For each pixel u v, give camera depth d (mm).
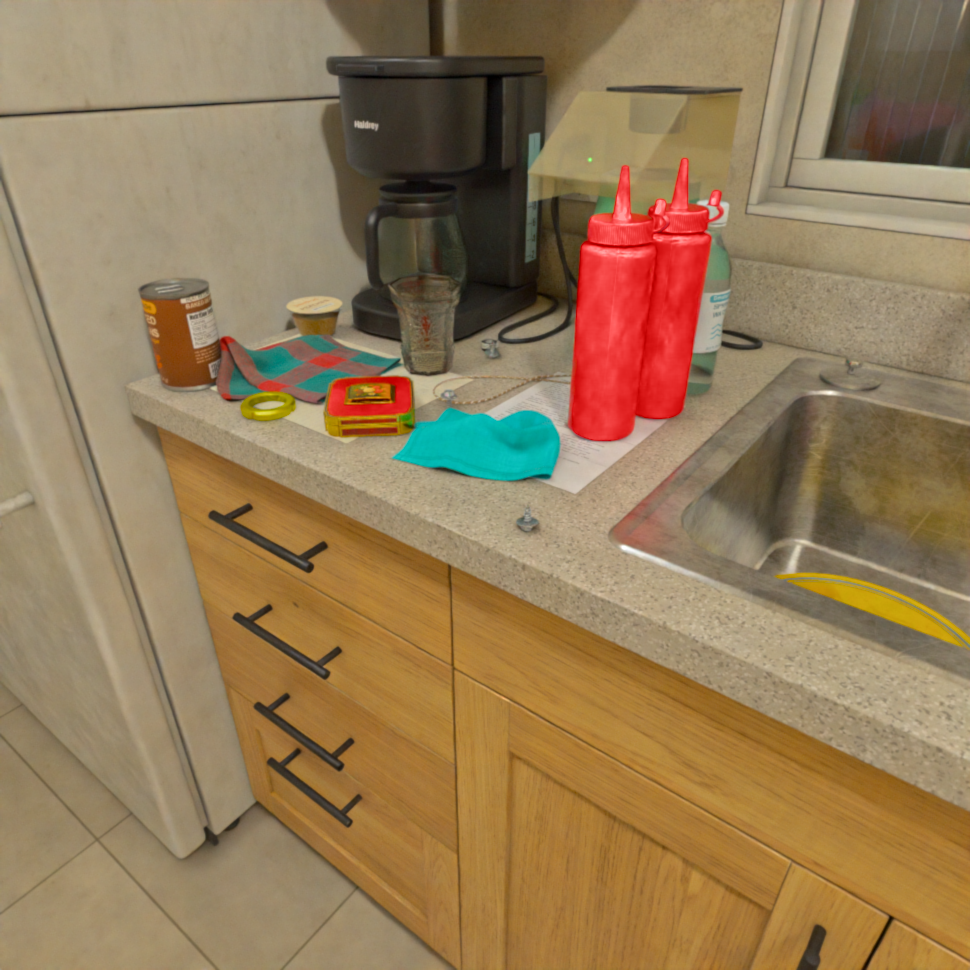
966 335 849
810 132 920
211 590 1022
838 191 934
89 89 753
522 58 916
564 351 961
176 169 852
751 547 852
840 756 489
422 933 1078
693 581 543
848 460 862
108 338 852
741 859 591
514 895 870
